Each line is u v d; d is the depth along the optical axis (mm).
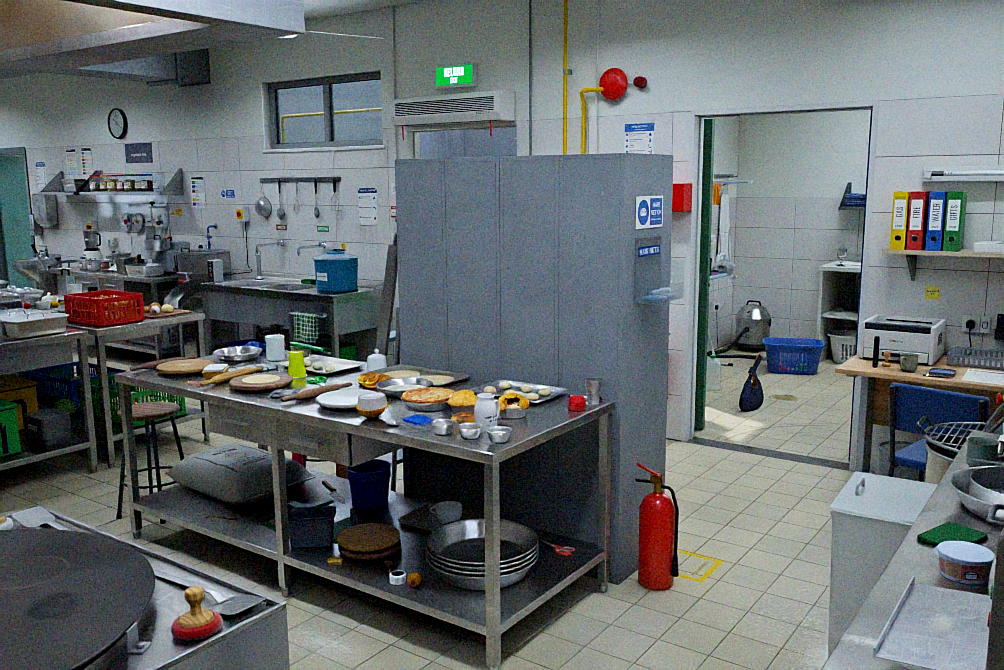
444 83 6378
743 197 8873
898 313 4867
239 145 7866
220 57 7837
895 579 1879
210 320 8197
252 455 4386
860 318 4988
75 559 2136
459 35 6300
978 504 2180
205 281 7691
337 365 4252
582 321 3631
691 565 3914
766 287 8874
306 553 3622
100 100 9014
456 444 2971
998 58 4414
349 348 6896
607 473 3567
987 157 4507
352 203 7162
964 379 4148
